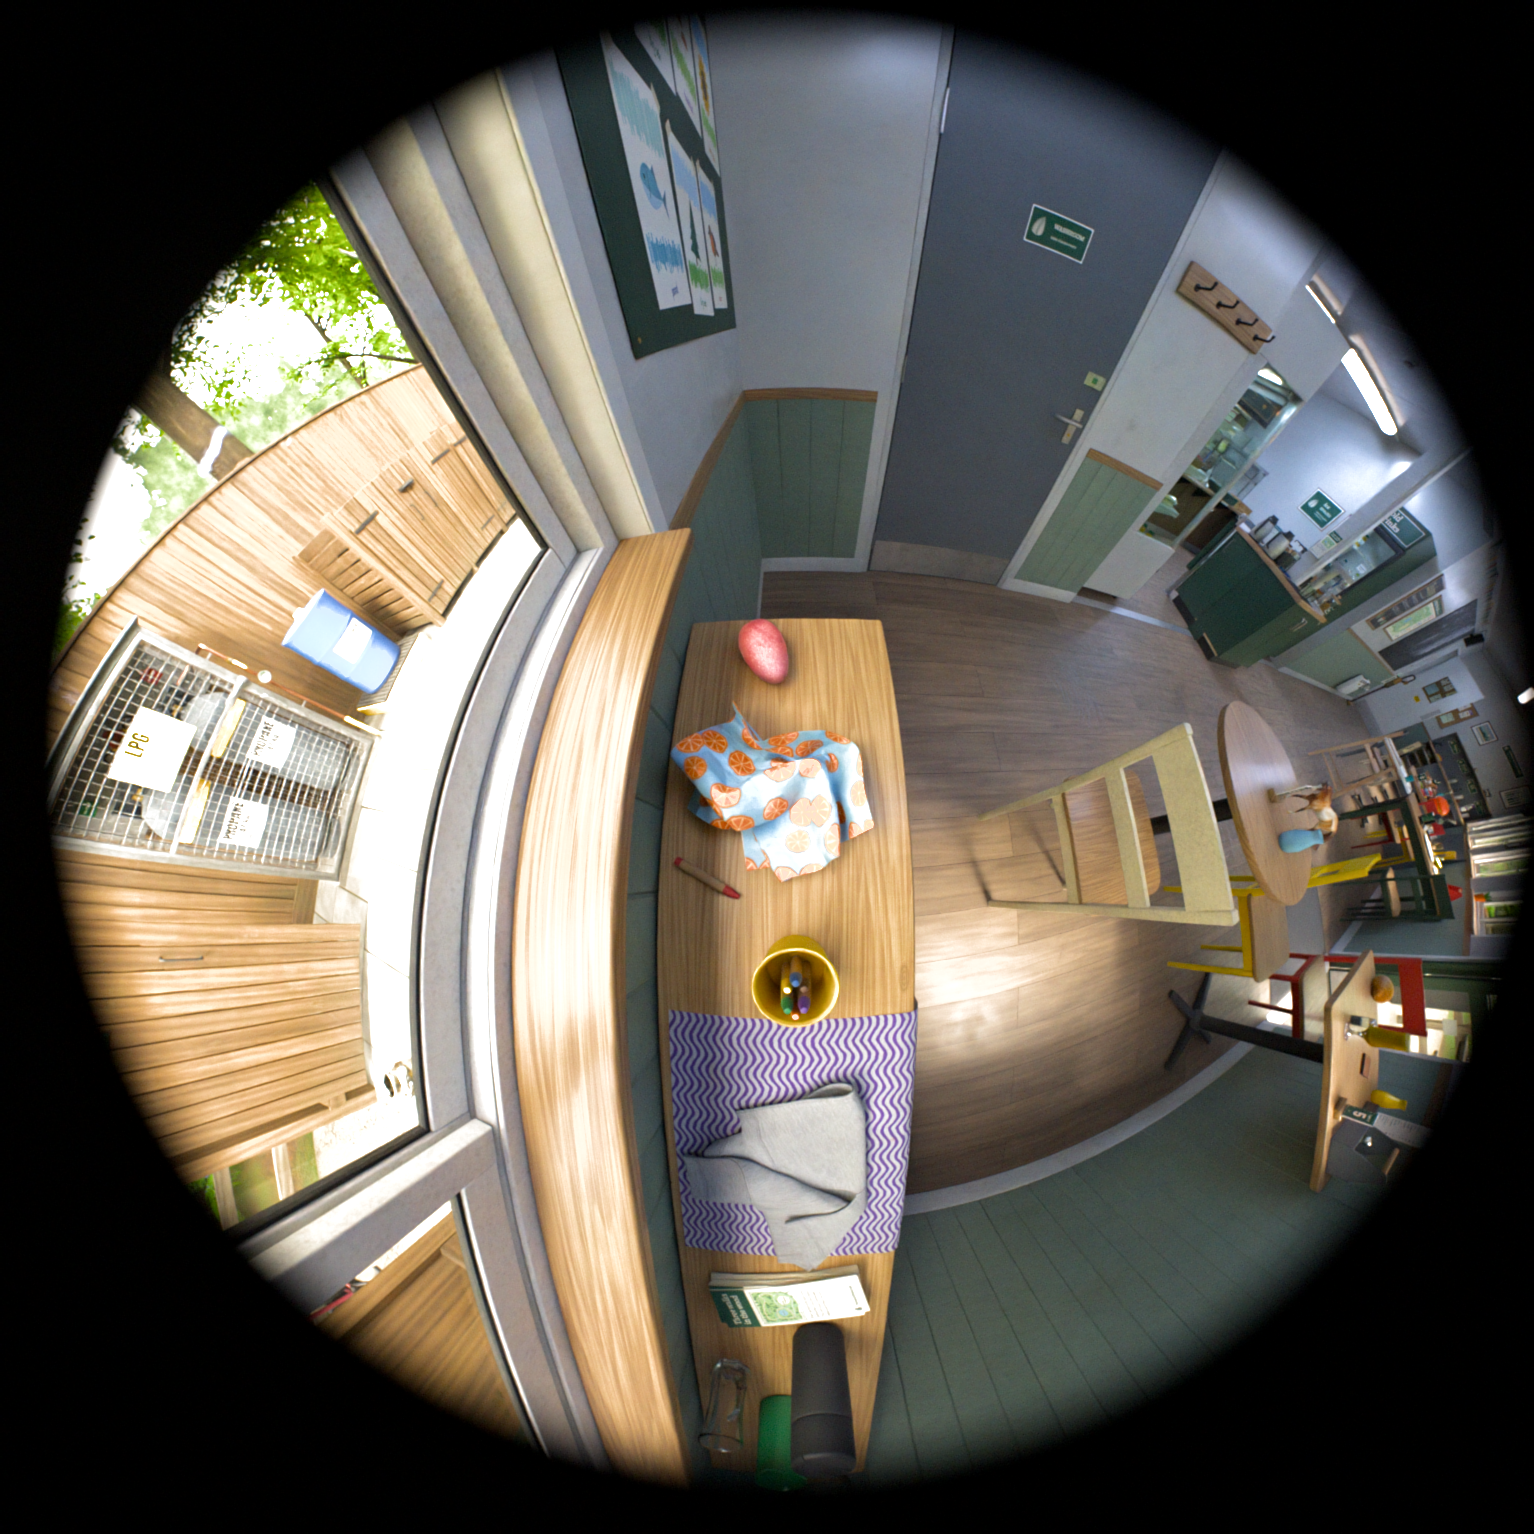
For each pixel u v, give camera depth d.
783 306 0.500
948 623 1.508
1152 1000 0.783
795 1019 0.227
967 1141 0.673
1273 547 0.739
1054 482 0.948
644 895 0.343
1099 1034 0.775
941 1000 0.921
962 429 0.845
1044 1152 0.592
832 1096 0.258
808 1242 0.159
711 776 0.334
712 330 0.376
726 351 0.510
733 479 0.759
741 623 0.498
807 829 0.363
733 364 0.597
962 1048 0.841
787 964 0.308
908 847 0.374
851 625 0.493
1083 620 1.563
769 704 0.445
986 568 1.512
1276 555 0.746
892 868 0.365
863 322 0.537
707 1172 0.208
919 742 1.278
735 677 0.461
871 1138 0.236
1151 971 0.837
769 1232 0.175
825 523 1.358
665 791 0.425
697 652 0.480
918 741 1.280
